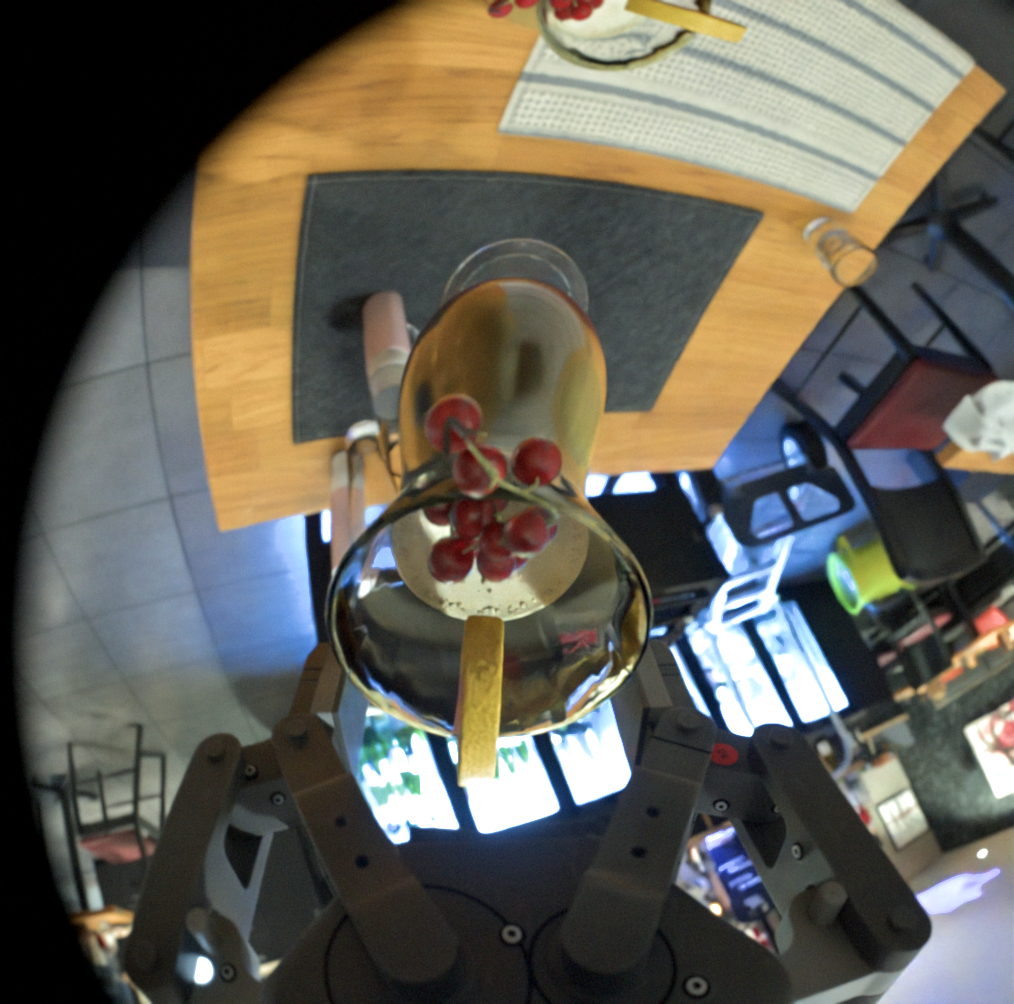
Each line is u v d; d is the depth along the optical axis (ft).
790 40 1.119
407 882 0.261
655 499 5.166
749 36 1.081
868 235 2.015
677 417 2.642
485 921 0.281
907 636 16.243
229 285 1.065
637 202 1.533
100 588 3.871
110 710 5.308
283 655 6.817
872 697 12.828
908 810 22.580
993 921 11.573
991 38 2.952
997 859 16.770
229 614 5.543
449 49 0.831
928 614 15.557
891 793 22.682
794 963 0.319
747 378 2.591
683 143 1.387
